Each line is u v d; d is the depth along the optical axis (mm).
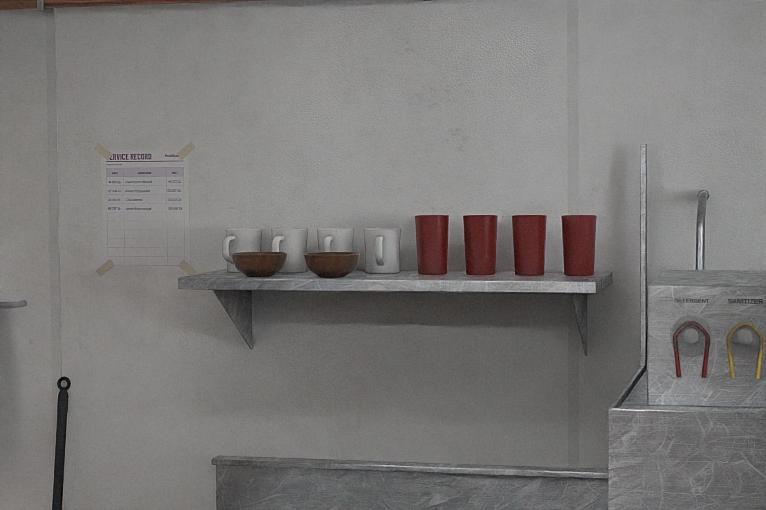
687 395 3077
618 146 3672
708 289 3058
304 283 3540
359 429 3845
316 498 3851
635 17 3648
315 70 3823
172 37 3900
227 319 3906
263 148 3862
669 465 2970
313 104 3829
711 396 3067
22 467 4049
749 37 3594
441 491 3781
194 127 3899
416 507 3797
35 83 3987
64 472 4024
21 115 4000
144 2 3854
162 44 3906
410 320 3803
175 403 3947
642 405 3097
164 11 3901
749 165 3608
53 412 4019
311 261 3547
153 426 3963
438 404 3798
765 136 3597
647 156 3658
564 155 3701
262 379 3893
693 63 3624
